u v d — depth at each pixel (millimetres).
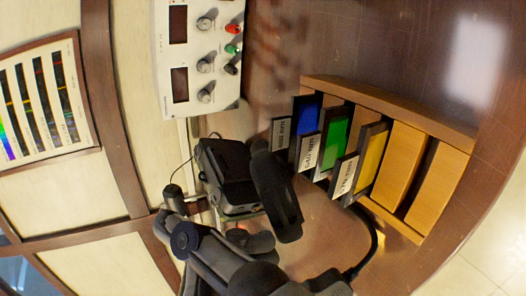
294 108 138
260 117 297
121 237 705
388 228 146
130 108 550
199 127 644
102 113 491
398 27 108
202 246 72
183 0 210
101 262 693
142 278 859
